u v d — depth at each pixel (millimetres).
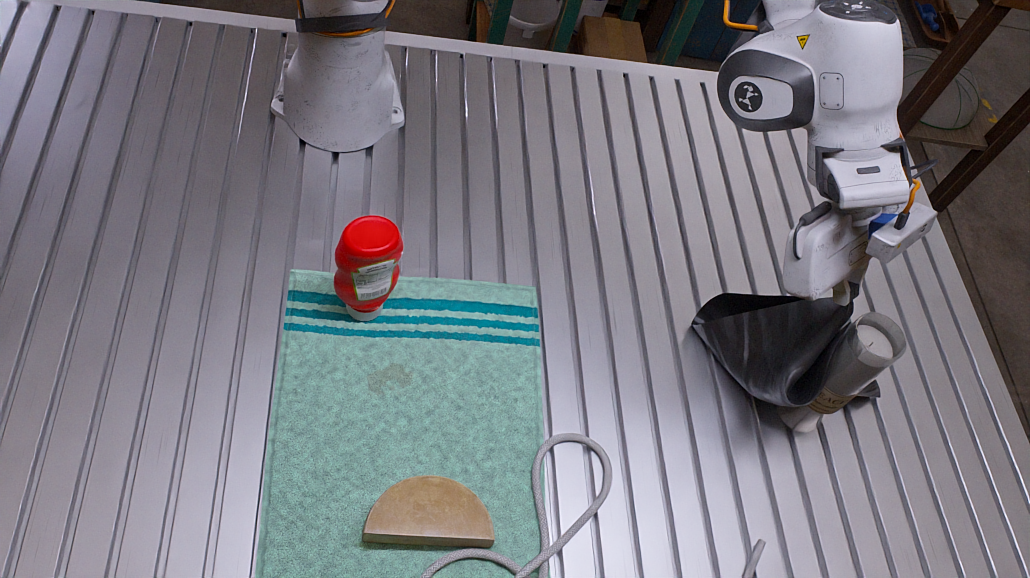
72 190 1065
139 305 985
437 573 883
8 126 1084
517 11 2430
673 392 1071
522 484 957
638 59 2356
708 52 2840
